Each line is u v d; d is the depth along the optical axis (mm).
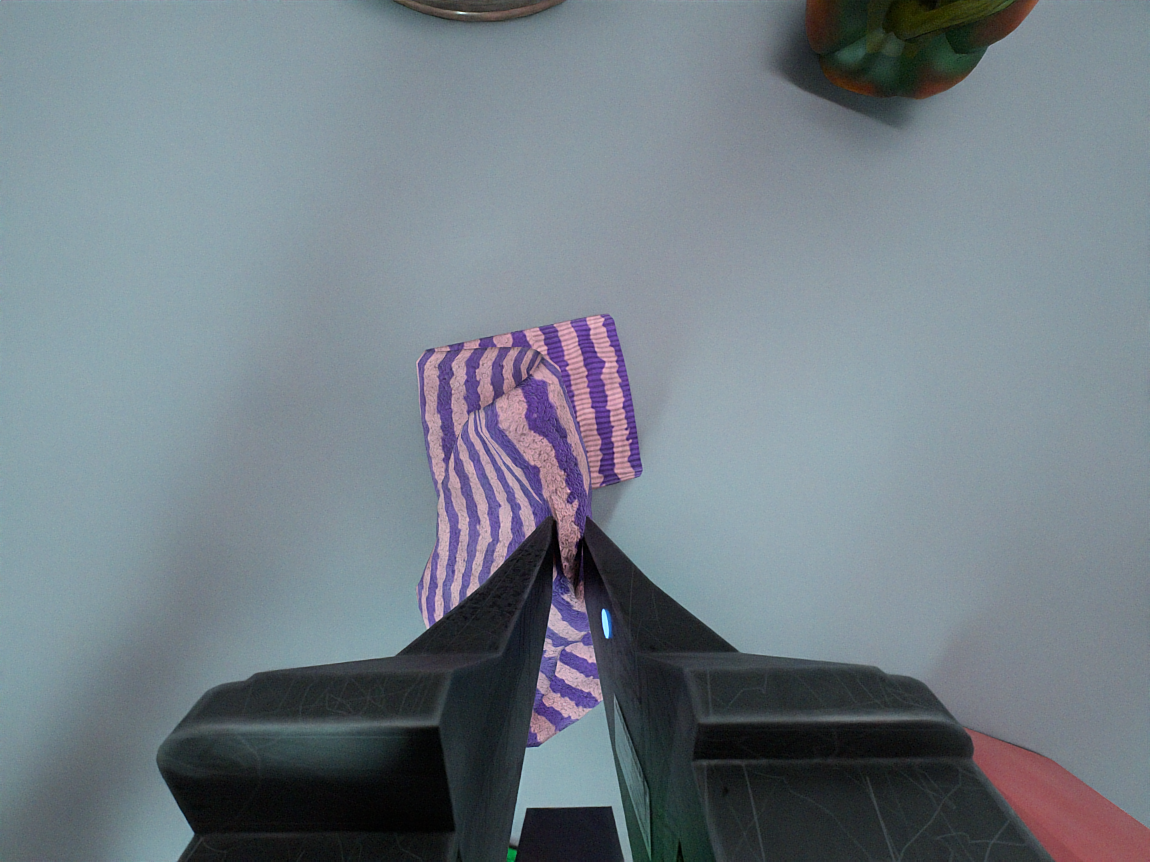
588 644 200
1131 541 208
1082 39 201
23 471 208
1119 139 202
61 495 209
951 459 207
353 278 205
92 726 212
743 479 208
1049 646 210
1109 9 200
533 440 109
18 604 211
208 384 207
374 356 206
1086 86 201
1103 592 209
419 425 207
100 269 205
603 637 92
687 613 78
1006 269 204
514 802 82
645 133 203
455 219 204
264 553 209
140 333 206
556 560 116
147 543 209
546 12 201
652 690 60
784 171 203
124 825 214
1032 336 205
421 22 201
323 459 208
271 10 201
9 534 209
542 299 205
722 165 203
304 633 211
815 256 204
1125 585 209
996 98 202
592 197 204
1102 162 202
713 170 203
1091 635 210
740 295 205
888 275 204
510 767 77
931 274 204
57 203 204
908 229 204
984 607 209
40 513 209
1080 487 207
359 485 208
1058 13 200
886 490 208
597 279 205
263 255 205
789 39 201
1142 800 212
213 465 208
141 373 207
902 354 206
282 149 203
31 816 214
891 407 206
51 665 211
